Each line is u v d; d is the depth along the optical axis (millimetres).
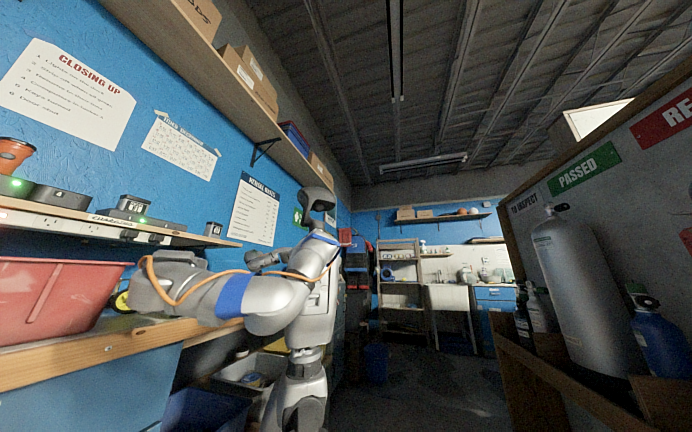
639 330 514
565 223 716
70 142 569
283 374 435
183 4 697
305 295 271
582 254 663
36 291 236
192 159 909
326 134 2737
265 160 1428
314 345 420
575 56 1705
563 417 931
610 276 631
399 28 1117
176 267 220
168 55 801
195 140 930
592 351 603
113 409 275
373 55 1724
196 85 928
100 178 622
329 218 2653
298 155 1467
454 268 3006
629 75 1923
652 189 555
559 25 1539
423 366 1903
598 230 715
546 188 946
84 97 601
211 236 778
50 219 395
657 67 1575
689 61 455
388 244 3419
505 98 1849
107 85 652
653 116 539
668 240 530
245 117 1115
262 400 606
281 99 1703
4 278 217
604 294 613
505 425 1158
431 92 2087
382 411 1275
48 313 243
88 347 247
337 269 467
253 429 568
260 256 742
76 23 597
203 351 883
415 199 3752
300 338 405
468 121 2494
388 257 3369
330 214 2706
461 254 3042
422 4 1423
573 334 651
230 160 1122
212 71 864
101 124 632
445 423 1172
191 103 926
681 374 452
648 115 549
